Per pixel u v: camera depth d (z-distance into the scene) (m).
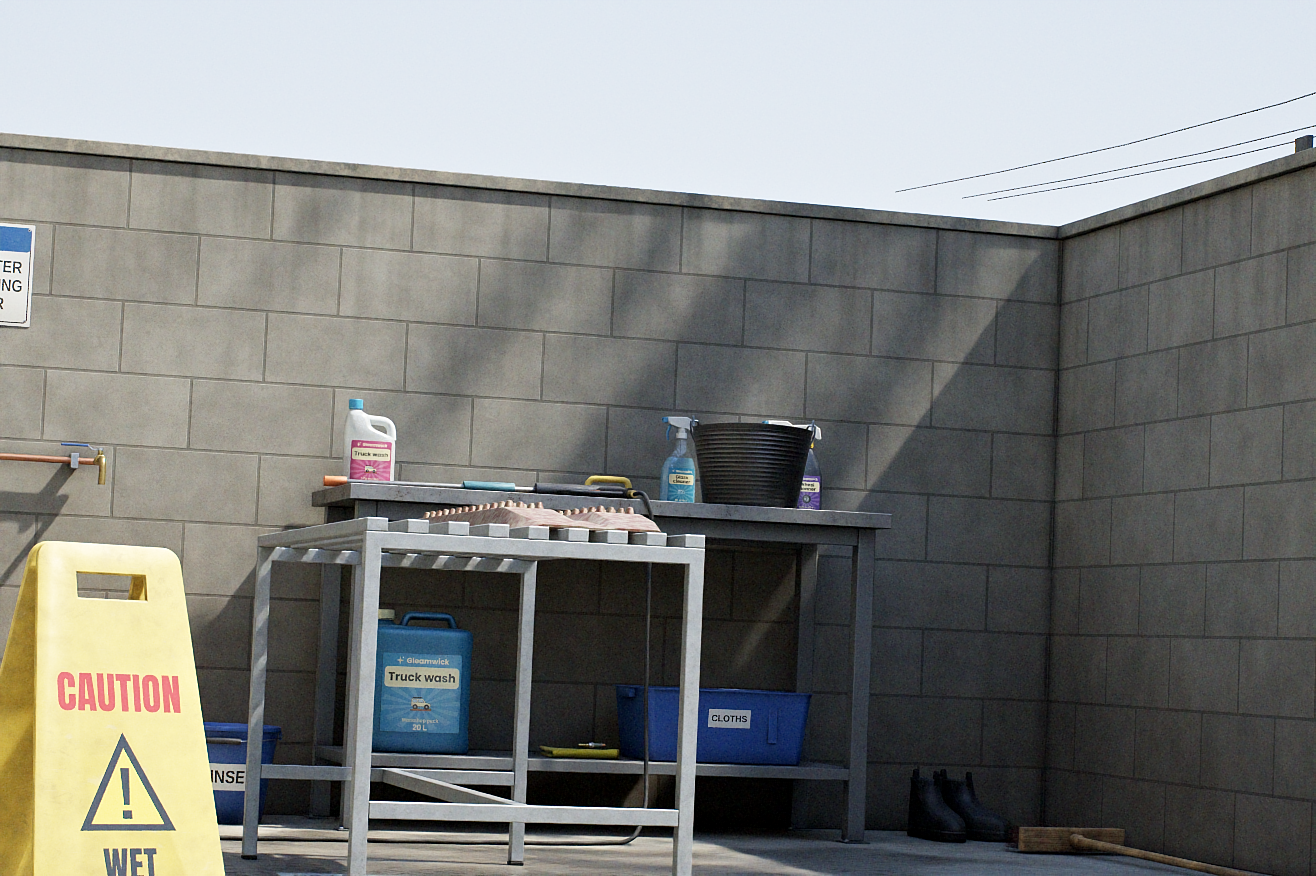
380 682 7.588
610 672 8.220
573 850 7.062
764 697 7.830
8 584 7.761
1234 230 7.627
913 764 8.463
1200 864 7.034
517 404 8.188
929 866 7.030
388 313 8.099
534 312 8.218
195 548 7.908
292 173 8.045
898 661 8.468
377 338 8.086
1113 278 8.334
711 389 8.354
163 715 3.756
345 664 8.007
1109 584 8.234
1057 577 8.583
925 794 8.149
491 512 5.574
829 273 8.477
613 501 7.608
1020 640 8.581
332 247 8.065
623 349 8.286
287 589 7.973
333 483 7.625
